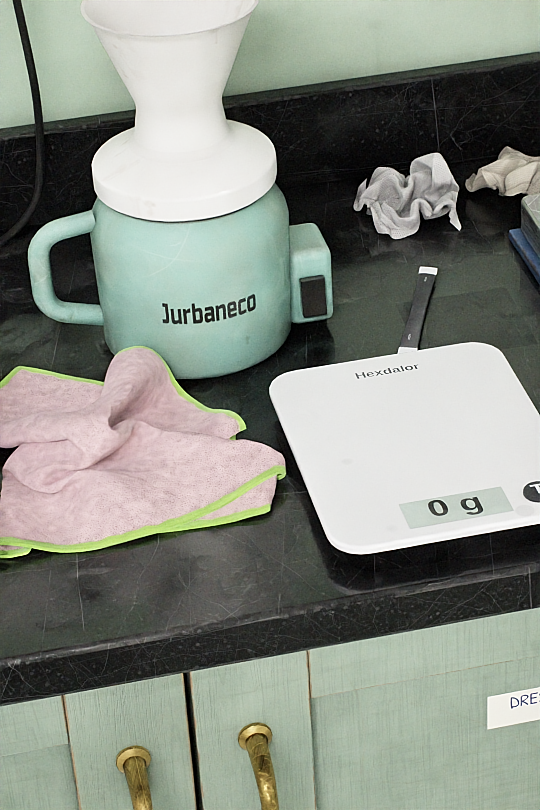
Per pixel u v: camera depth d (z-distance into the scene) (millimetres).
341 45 1510
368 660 1221
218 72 1248
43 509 1212
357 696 1244
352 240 1473
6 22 1447
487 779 1304
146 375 1275
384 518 1165
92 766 1219
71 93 1485
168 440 1242
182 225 1274
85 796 1230
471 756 1291
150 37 1207
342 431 1240
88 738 1207
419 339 1348
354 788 1284
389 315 1384
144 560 1174
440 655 1231
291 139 1522
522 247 1434
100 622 1130
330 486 1193
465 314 1378
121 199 1274
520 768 1305
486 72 1527
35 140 1479
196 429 1264
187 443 1237
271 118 1509
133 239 1283
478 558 1159
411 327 1355
